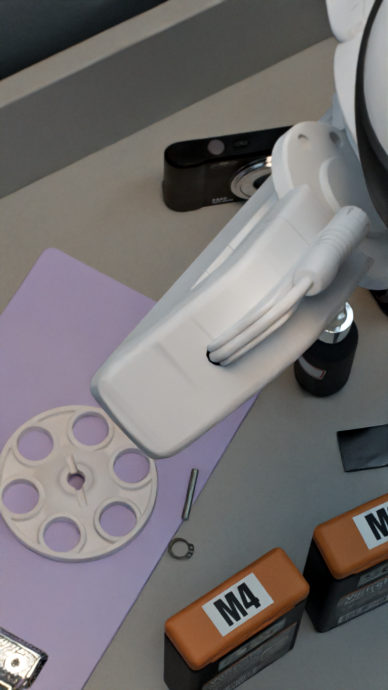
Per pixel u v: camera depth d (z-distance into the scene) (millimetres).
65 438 1087
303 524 1085
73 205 1140
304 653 1061
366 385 1114
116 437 1089
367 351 1121
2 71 1074
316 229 620
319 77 1176
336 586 974
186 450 1092
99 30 1091
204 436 1096
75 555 1061
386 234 665
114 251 1132
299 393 1110
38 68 1055
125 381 608
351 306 1129
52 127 1096
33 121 1079
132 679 1052
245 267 588
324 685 1056
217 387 599
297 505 1088
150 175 1149
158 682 1052
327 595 995
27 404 1096
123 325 1115
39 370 1103
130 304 1119
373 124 477
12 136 1081
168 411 608
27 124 1078
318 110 1169
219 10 1082
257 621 943
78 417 1090
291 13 1131
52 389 1100
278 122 1165
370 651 1064
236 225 680
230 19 1098
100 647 1054
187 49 1102
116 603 1062
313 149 658
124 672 1053
